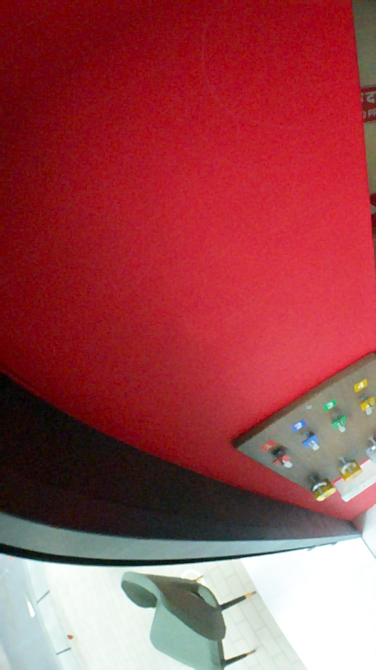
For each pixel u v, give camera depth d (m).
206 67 0.065
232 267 0.184
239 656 1.309
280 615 1.583
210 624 1.090
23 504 0.078
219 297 0.196
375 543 1.741
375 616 1.568
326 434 0.487
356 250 0.240
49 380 0.135
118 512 0.158
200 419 0.285
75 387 0.157
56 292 0.104
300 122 0.125
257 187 0.148
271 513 0.538
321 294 0.259
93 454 0.176
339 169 0.167
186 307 0.184
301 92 0.107
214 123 0.099
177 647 1.091
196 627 0.996
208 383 0.256
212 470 0.376
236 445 0.351
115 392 0.189
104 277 0.125
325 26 0.069
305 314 0.268
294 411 0.370
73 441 0.158
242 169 0.132
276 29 0.060
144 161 0.092
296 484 0.633
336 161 0.161
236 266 0.185
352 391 0.423
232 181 0.135
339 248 0.228
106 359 0.165
